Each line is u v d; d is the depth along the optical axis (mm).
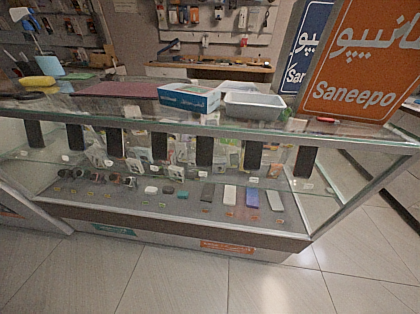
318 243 1054
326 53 341
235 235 728
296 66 528
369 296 839
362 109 381
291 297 825
